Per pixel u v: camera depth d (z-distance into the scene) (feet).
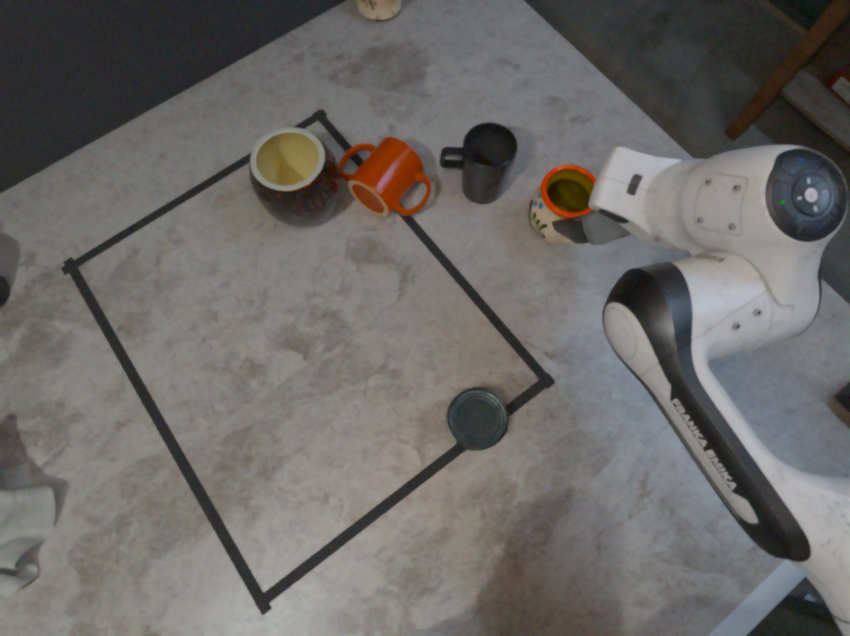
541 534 2.275
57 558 2.247
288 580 2.220
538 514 2.300
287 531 2.280
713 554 2.250
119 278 2.646
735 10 6.897
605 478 2.346
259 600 2.196
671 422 1.474
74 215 2.757
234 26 2.881
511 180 2.819
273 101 2.980
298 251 2.691
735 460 1.299
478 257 2.680
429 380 2.484
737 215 1.327
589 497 2.322
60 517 2.298
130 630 2.163
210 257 2.682
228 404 2.450
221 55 2.971
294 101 2.980
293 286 2.632
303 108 2.965
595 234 1.965
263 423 2.423
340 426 2.418
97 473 2.355
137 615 2.180
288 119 2.942
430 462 2.368
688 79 6.553
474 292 2.620
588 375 2.491
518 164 2.850
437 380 2.484
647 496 2.323
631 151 1.679
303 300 2.609
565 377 2.488
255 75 3.036
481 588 2.210
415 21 3.159
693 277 1.416
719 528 2.282
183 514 2.301
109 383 2.481
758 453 1.295
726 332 1.397
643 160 1.676
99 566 2.238
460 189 2.802
